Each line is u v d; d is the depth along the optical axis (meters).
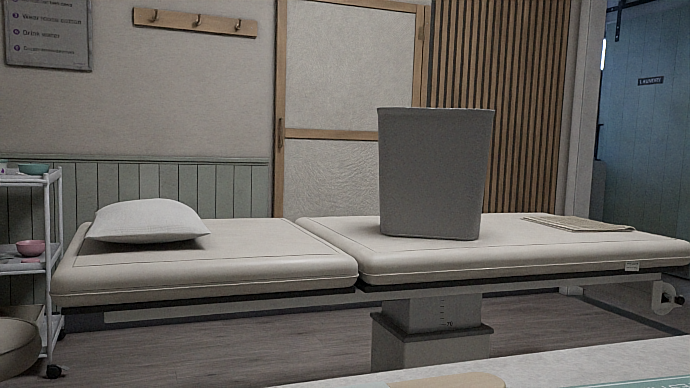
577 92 3.689
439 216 1.640
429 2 3.297
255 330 2.918
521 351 2.751
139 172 2.828
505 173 3.615
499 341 2.877
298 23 2.995
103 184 2.775
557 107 3.689
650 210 4.666
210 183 2.957
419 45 3.250
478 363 0.376
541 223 2.032
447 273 1.491
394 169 1.646
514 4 3.483
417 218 1.652
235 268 1.292
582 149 3.696
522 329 3.076
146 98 2.809
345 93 3.133
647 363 0.388
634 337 3.019
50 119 2.671
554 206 3.785
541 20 3.566
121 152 2.796
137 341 2.720
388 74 3.212
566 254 1.628
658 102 4.591
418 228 1.655
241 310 1.374
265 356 2.580
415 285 1.489
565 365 0.379
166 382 2.286
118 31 2.732
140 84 2.792
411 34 3.234
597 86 3.680
